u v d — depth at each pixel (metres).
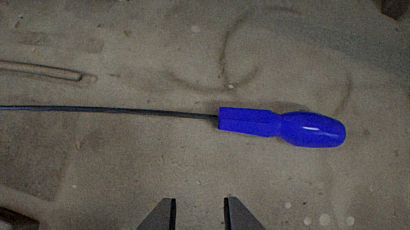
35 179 0.271
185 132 0.255
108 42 0.267
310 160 0.241
